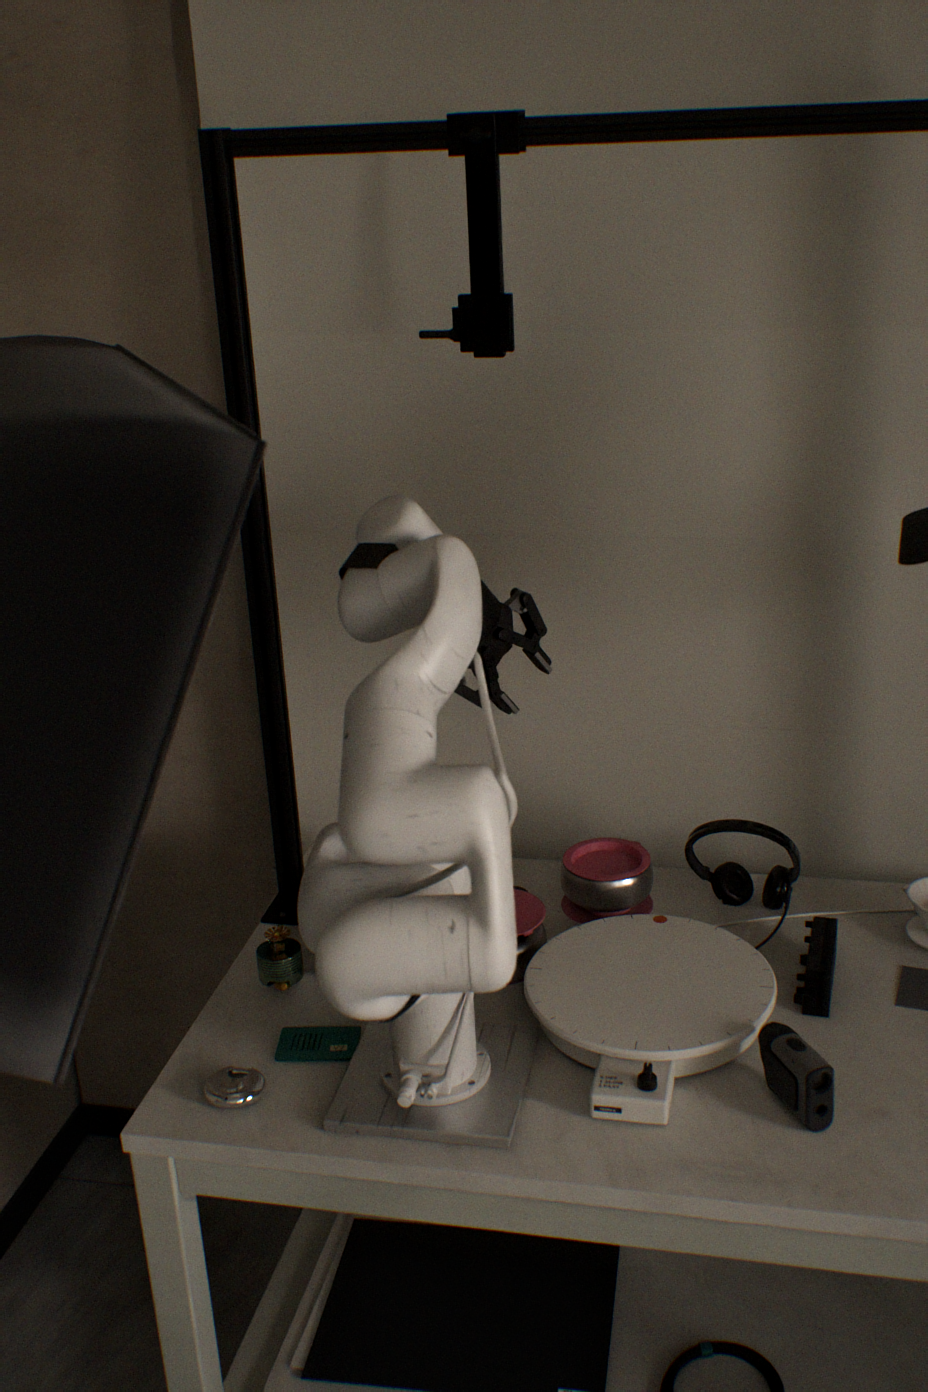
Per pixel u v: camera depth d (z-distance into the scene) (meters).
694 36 1.838
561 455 2.068
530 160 1.932
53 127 2.130
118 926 2.639
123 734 1.161
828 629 2.078
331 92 1.955
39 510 1.110
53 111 2.122
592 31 1.861
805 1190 1.517
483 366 2.045
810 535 2.035
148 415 1.146
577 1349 2.003
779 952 1.927
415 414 2.091
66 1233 2.581
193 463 1.113
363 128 1.673
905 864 2.183
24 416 1.145
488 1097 1.656
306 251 2.039
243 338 1.796
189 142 2.097
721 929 1.883
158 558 1.128
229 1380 2.016
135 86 2.084
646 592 2.114
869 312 1.913
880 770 2.137
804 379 1.960
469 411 2.073
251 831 2.504
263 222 2.037
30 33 2.088
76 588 1.125
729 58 1.839
